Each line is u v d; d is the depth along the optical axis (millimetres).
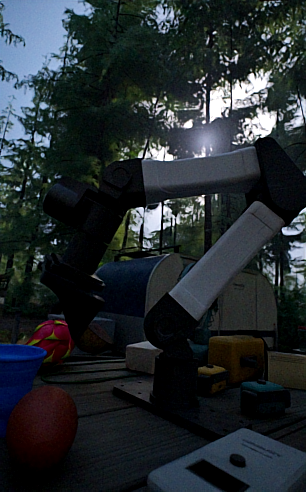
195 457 213
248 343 577
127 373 549
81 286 477
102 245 425
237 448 233
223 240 398
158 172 420
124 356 3046
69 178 439
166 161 426
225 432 295
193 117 15639
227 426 311
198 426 308
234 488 178
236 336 616
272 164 394
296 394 505
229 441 244
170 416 338
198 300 376
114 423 318
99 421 320
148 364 548
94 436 283
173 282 3164
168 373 360
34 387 417
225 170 418
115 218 419
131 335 3014
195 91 14928
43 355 291
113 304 3438
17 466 223
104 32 14639
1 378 261
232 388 519
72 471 223
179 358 351
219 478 188
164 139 16167
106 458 245
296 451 237
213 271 389
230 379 522
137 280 3149
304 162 15838
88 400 383
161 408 350
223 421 324
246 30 15875
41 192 21591
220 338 558
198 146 15023
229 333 3704
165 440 288
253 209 396
